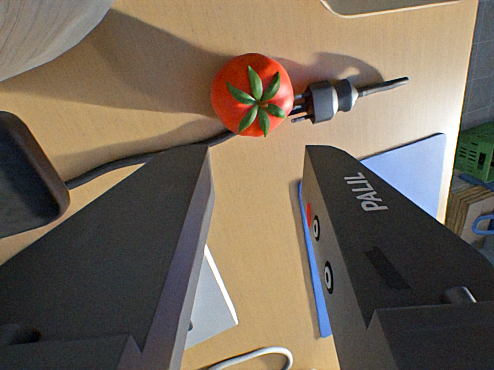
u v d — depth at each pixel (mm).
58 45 106
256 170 246
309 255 314
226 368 339
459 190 1721
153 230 64
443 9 257
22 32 61
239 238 268
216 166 230
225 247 266
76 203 199
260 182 253
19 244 195
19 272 53
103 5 122
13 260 55
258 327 332
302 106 231
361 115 268
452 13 263
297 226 292
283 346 367
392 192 83
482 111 1725
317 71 232
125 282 52
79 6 87
